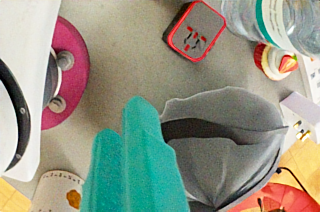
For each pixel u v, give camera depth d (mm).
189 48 296
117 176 109
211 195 254
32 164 181
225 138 257
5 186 1210
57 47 271
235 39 354
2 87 135
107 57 333
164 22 328
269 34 227
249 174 241
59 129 360
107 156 114
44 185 343
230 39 353
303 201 1237
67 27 266
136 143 89
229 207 243
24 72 146
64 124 358
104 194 92
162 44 339
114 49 330
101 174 101
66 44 272
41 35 144
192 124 273
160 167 80
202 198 247
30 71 148
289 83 400
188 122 275
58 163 382
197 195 247
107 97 355
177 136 290
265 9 211
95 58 330
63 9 295
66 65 273
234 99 295
